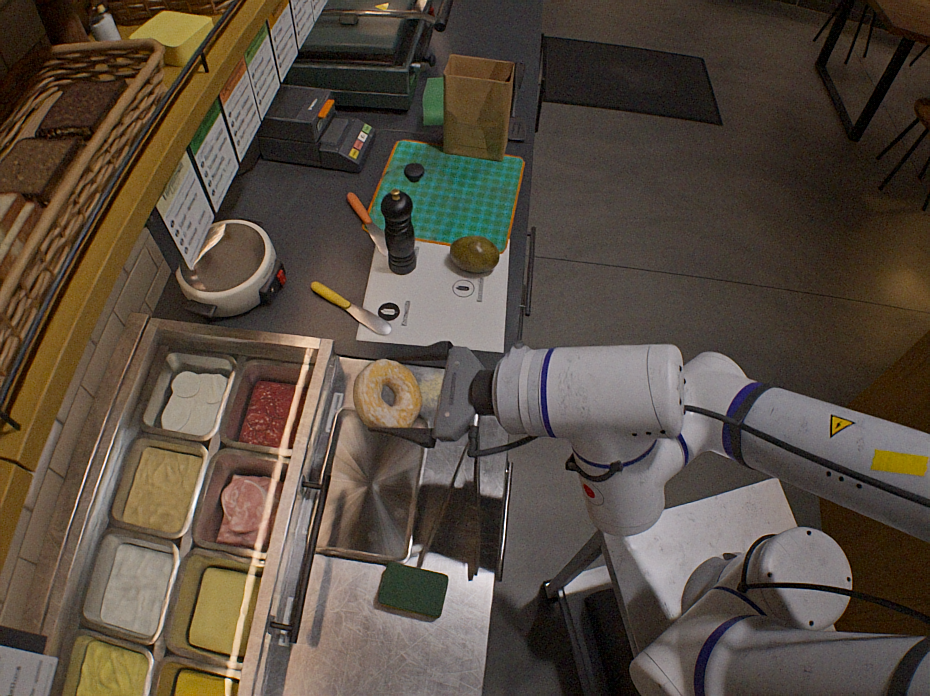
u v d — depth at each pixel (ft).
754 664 1.983
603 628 4.566
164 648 2.741
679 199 8.468
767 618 2.259
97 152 1.803
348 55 4.372
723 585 2.720
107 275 1.819
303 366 3.607
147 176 2.000
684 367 2.522
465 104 4.127
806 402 2.004
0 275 1.650
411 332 3.728
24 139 1.989
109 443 3.066
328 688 2.676
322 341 3.432
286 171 4.449
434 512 3.157
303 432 3.143
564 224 8.142
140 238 3.524
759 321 7.399
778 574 2.544
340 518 3.123
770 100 9.919
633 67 10.151
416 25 4.685
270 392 3.673
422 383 3.549
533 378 2.119
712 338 7.250
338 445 3.336
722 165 8.902
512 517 6.090
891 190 8.871
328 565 2.995
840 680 1.536
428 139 4.648
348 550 3.034
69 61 2.170
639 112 9.478
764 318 7.425
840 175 8.965
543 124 9.232
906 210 8.643
